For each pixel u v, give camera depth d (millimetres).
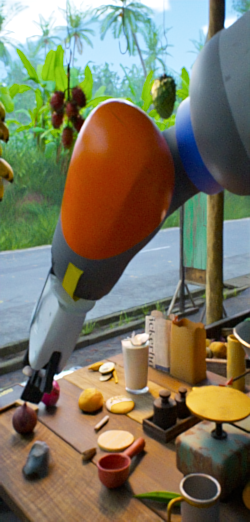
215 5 1893
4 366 3837
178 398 1145
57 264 559
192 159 503
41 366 608
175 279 6899
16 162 13606
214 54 404
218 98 394
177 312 5365
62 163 13974
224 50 397
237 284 6529
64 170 13646
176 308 5450
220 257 2010
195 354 1354
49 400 1223
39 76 18249
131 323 4919
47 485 921
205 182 509
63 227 540
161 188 493
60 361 609
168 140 576
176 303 5882
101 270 539
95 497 883
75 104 1412
